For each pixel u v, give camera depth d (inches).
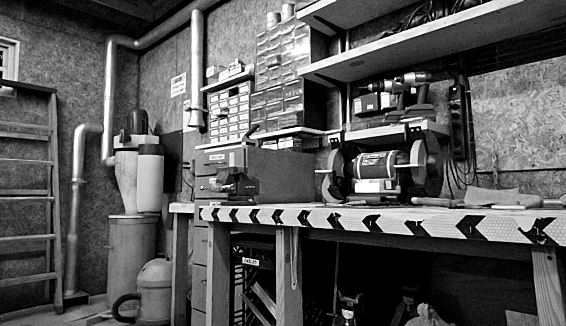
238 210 51.64
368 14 72.30
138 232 119.87
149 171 116.64
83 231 133.48
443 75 64.37
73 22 136.61
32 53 126.48
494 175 57.69
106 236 139.01
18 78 123.06
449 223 31.44
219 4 115.27
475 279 57.29
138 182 117.21
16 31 123.94
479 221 29.82
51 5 131.90
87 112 137.64
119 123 145.79
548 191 52.73
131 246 118.60
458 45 59.26
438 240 36.58
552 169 52.59
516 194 38.19
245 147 67.69
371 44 61.10
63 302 125.80
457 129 60.73
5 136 117.71
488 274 56.32
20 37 124.52
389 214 35.33
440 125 58.93
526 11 48.73
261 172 69.40
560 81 52.38
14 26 123.71
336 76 73.25
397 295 64.72
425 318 42.41
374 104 71.48
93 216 136.29
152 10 146.71
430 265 63.65
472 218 30.20
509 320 32.11
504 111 56.95
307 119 76.76
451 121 61.54
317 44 79.81
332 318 57.27
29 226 121.93
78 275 131.19
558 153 51.90
